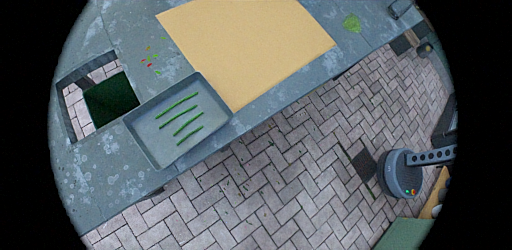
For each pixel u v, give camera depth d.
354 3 0.694
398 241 1.147
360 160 1.550
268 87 0.482
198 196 1.185
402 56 2.147
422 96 2.040
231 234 1.171
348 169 1.497
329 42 0.584
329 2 0.651
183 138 0.389
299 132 1.482
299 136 1.472
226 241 1.146
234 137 0.425
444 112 1.993
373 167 1.565
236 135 0.427
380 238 1.382
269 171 1.338
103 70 1.245
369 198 1.473
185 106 0.415
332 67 0.556
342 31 0.618
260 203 1.262
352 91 1.740
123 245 0.993
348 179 1.474
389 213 1.483
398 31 0.728
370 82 1.840
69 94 1.136
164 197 1.132
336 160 1.494
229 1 0.534
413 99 1.970
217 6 0.518
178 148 0.387
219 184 1.234
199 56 0.460
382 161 1.491
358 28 0.647
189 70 0.444
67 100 1.122
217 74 0.458
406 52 2.204
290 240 1.240
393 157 1.401
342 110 1.646
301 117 1.524
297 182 1.365
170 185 1.160
